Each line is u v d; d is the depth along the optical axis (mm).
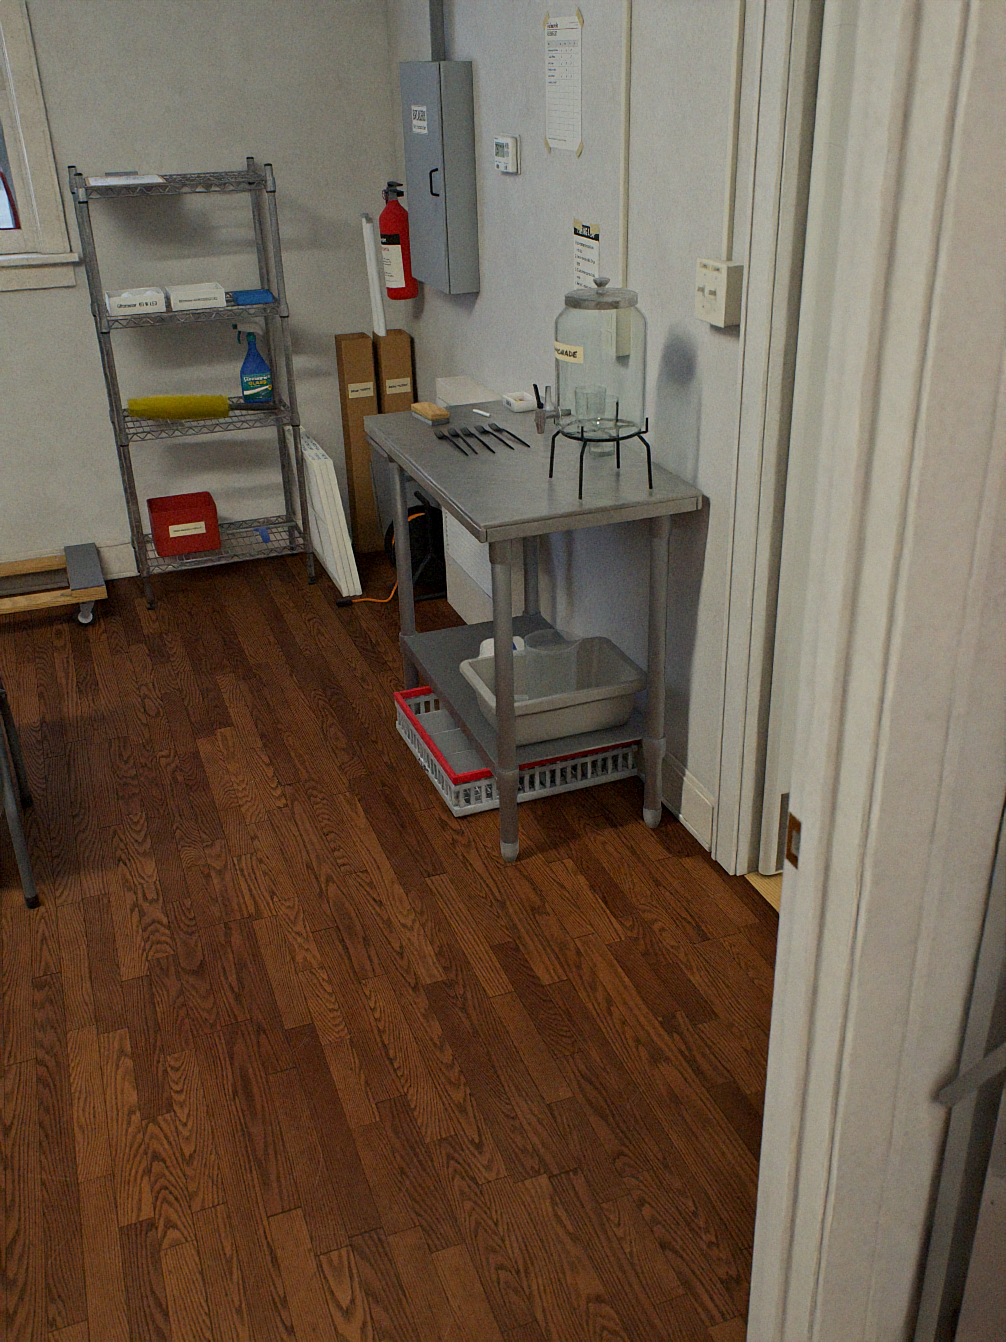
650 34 2585
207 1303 1942
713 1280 1952
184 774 3364
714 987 2548
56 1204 2118
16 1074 2390
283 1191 2125
